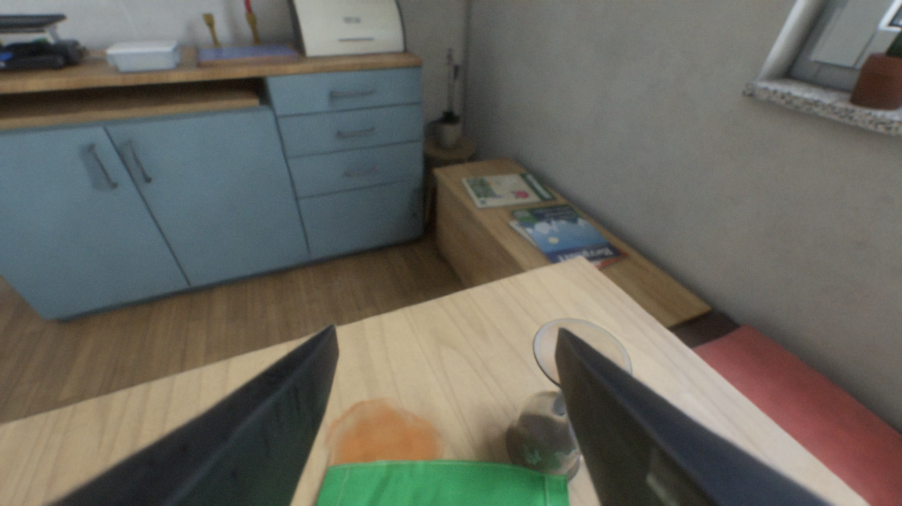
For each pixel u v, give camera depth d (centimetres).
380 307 152.0
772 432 38.7
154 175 120.4
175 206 128.4
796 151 74.0
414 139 149.9
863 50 68.0
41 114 104.1
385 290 160.0
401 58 131.3
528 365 44.5
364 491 33.2
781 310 82.8
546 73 135.3
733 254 89.5
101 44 131.2
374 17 133.3
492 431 38.1
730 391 42.4
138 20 131.4
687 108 91.7
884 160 63.3
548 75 134.6
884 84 60.0
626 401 6.7
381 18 134.1
